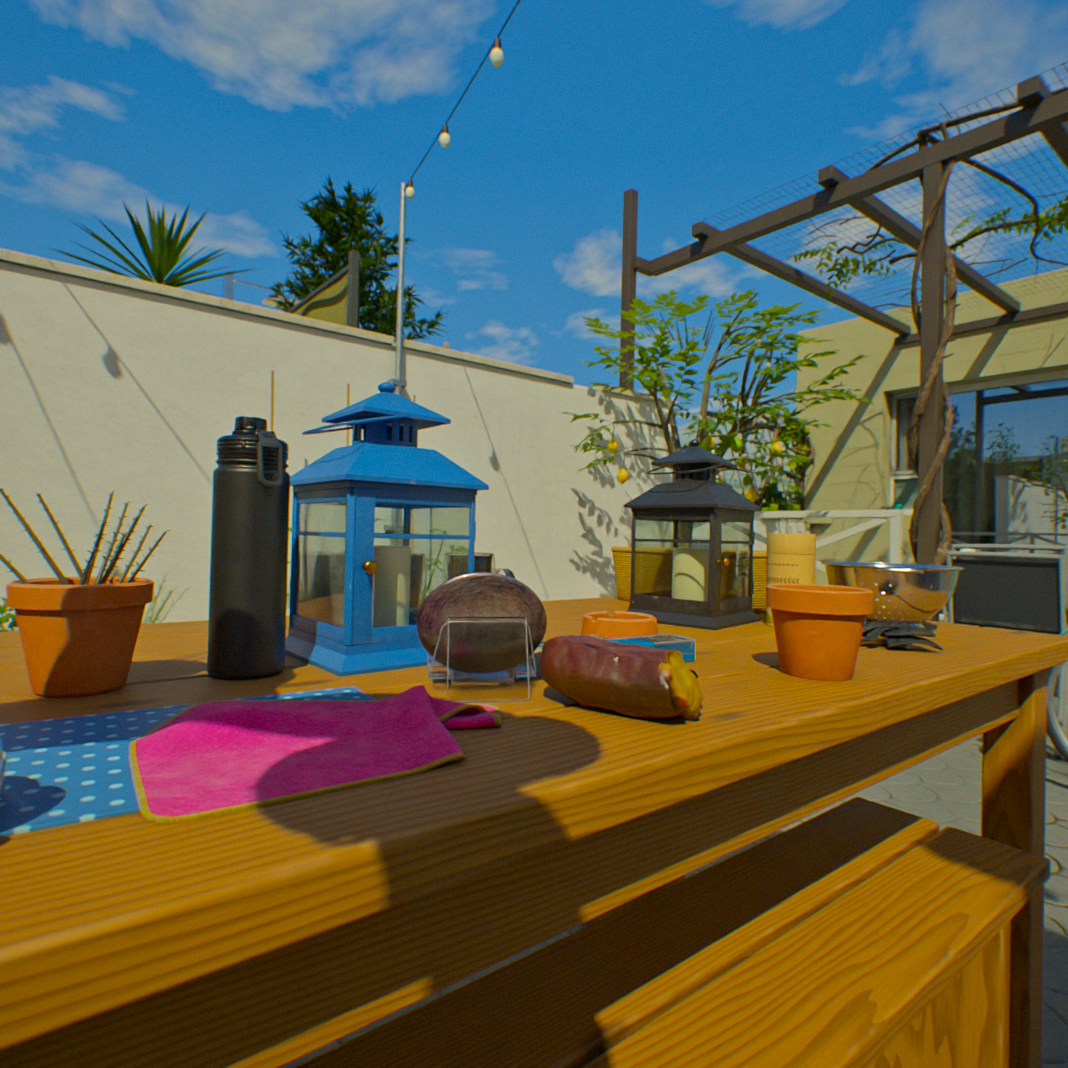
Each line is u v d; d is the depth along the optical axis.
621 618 0.977
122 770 0.393
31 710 0.519
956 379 6.025
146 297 2.544
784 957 0.715
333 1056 0.566
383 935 0.367
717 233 4.316
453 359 3.405
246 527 0.638
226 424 2.725
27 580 0.590
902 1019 0.647
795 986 0.669
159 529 2.575
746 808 0.584
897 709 0.665
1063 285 5.428
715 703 0.594
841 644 0.694
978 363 5.891
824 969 0.697
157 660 0.722
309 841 0.313
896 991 0.665
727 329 3.516
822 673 0.699
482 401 3.519
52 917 0.248
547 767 0.420
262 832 0.321
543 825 0.376
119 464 2.491
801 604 0.696
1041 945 1.064
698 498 1.101
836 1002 0.647
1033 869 0.923
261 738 0.442
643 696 0.517
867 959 0.715
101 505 2.456
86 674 0.561
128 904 0.258
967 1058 0.916
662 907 0.806
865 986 0.671
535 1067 0.559
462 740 0.471
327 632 0.719
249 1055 0.323
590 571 4.017
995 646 0.968
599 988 0.659
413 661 0.720
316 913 0.295
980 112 3.220
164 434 2.584
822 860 0.934
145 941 0.253
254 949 0.278
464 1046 0.580
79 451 2.413
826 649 0.695
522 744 0.465
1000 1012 0.889
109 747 0.433
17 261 2.284
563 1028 0.604
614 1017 0.620
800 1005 0.642
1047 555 2.840
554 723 0.519
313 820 0.336
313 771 0.393
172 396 2.601
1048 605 2.862
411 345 3.232
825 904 0.841
